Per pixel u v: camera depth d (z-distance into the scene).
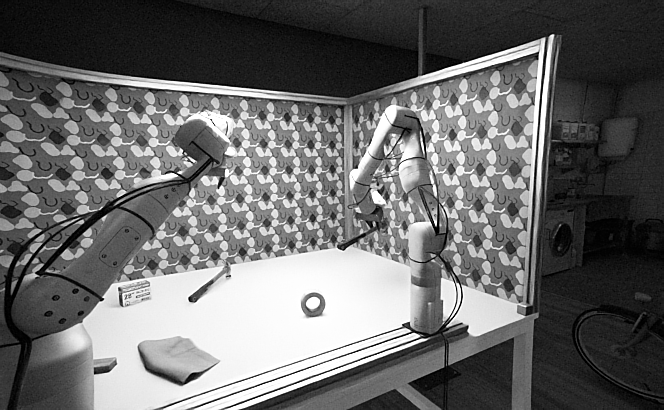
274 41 2.969
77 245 1.641
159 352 1.070
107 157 1.660
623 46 4.045
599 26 3.367
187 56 2.645
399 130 1.206
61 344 0.637
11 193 1.526
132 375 0.975
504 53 1.327
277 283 1.688
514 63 1.339
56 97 1.556
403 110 1.192
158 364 0.977
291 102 2.094
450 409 2.127
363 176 1.376
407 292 1.549
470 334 1.169
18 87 1.509
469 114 1.524
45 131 1.549
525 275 1.328
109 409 0.854
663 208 5.693
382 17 2.882
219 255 1.975
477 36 3.359
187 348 1.092
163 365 0.970
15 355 0.615
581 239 4.844
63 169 1.587
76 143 1.599
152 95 1.725
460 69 1.509
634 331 2.228
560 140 4.940
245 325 1.257
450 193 1.646
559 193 4.748
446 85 1.616
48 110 1.548
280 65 3.018
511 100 1.359
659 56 4.688
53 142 1.563
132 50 2.470
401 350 1.004
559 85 5.205
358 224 2.317
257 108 1.994
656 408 2.295
